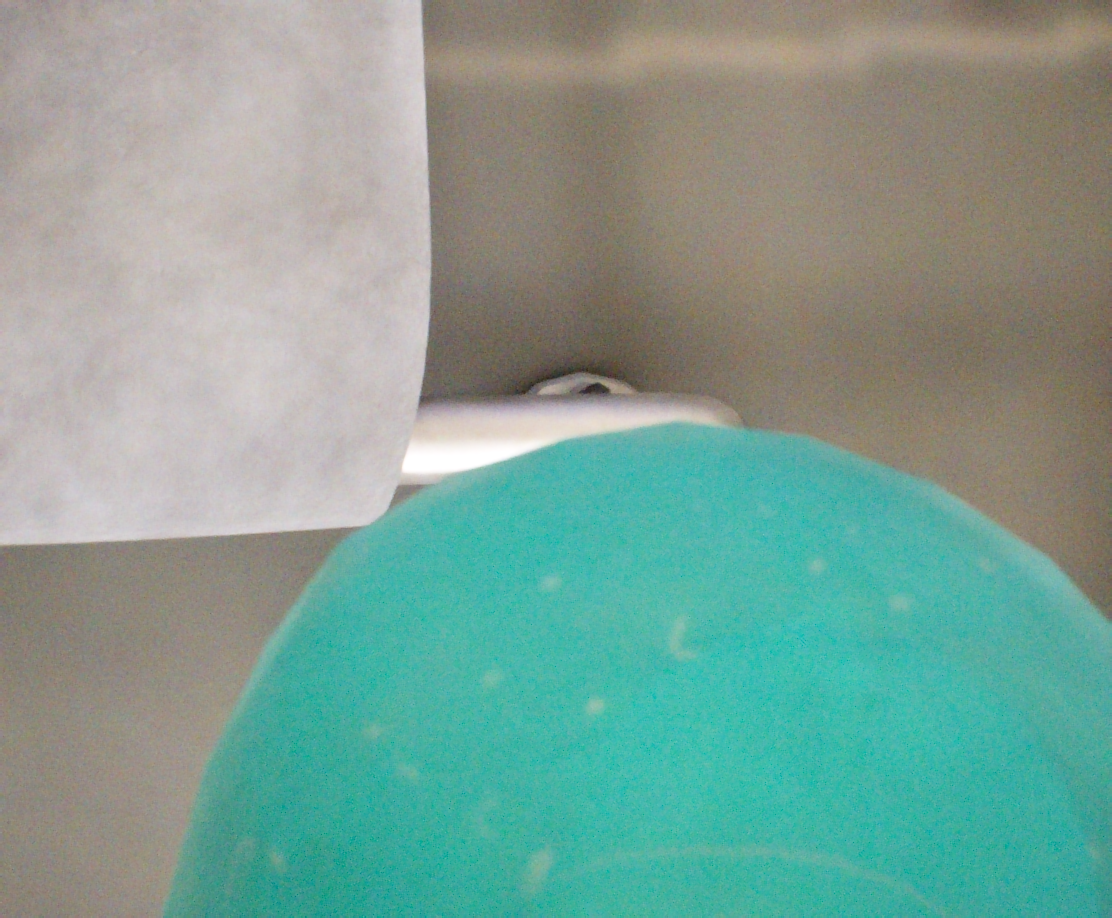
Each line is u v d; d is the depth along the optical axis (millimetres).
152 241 336
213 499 346
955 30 472
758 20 460
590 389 431
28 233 333
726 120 455
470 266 438
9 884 402
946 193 468
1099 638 51
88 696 410
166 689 414
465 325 436
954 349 465
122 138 337
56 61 336
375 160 348
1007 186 472
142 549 415
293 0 345
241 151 341
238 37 342
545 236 442
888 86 466
